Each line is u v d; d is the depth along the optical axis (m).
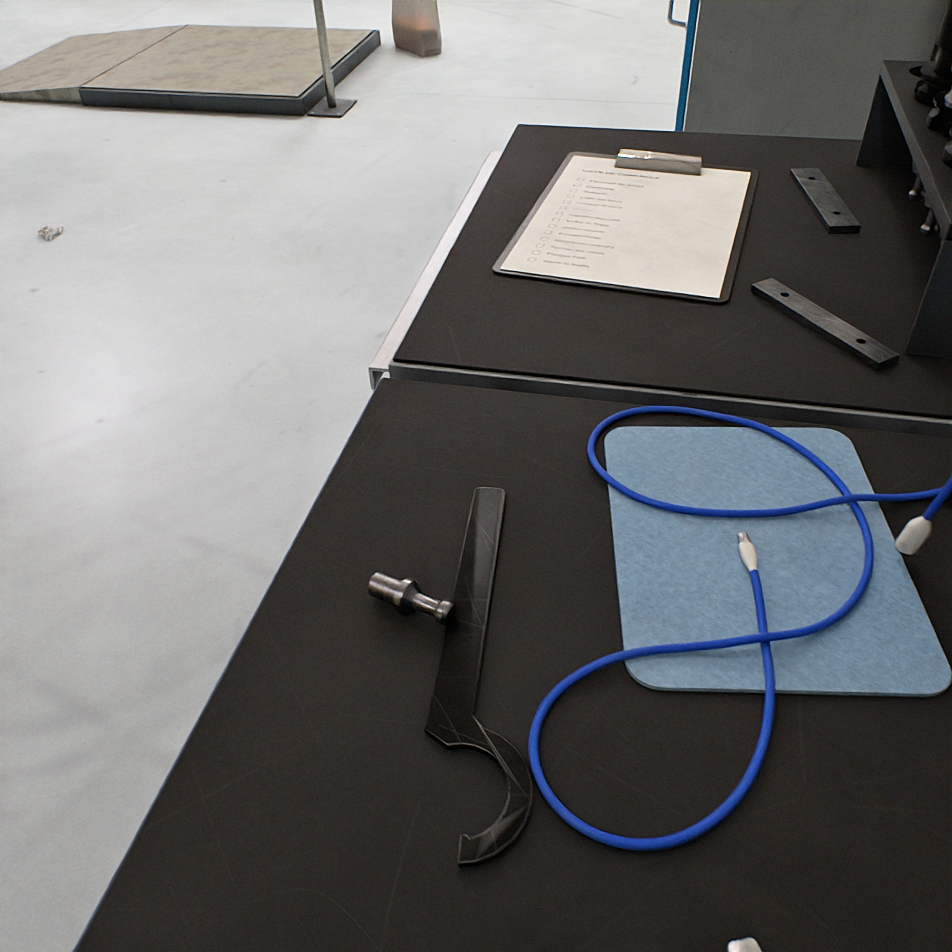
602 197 0.947
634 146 1.068
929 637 0.489
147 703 1.675
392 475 0.614
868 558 0.529
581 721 0.459
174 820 0.424
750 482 0.592
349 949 0.377
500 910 0.387
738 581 0.525
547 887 0.394
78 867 1.436
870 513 0.565
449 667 0.481
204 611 1.846
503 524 0.573
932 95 0.811
